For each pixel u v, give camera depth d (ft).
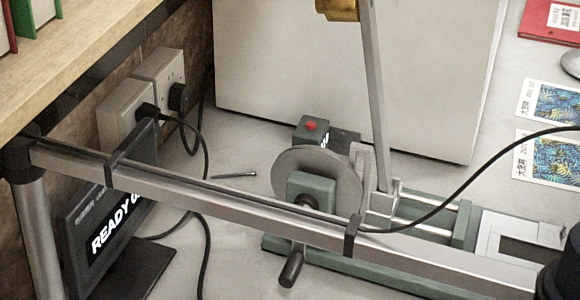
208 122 4.110
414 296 3.069
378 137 3.021
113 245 2.983
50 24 1.835
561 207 3.514
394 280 3.046
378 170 3.102
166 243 3.333
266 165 3.791
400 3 3.425
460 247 3.086
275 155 3.860
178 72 3.681
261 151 3.889
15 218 2.852
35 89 1.589
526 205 3.527
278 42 3.791
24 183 2.199
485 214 3.273
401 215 3.336
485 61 3.401
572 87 4.381
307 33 3.698
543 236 3.134
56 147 2.148
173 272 3.188
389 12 3.469
